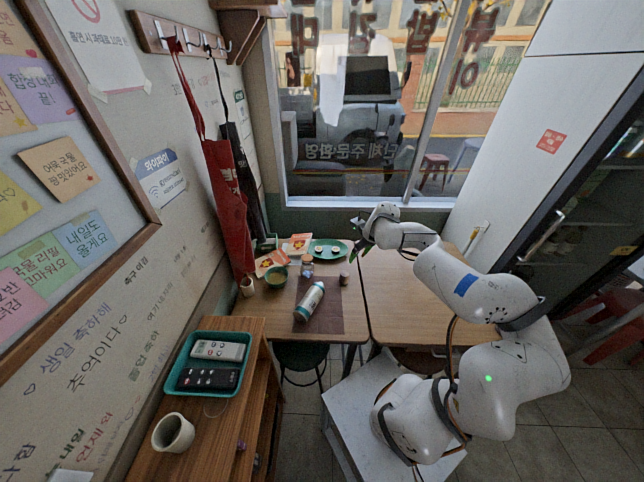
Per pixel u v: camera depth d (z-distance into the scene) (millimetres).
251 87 1110
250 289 949
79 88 332
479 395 307
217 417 501
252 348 624
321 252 1188
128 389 450
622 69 640
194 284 686
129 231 438
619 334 1235
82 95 336
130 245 427
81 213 349
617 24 651
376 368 848
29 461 294
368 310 914
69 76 318
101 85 385
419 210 1527
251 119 1205
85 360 366
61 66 308
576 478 992
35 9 278
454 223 1457
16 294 272
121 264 408
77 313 353
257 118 1201
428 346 806
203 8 710
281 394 1139
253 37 922
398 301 946
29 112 282
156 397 514
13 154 269
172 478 426
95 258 370
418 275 464
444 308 915
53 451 321
